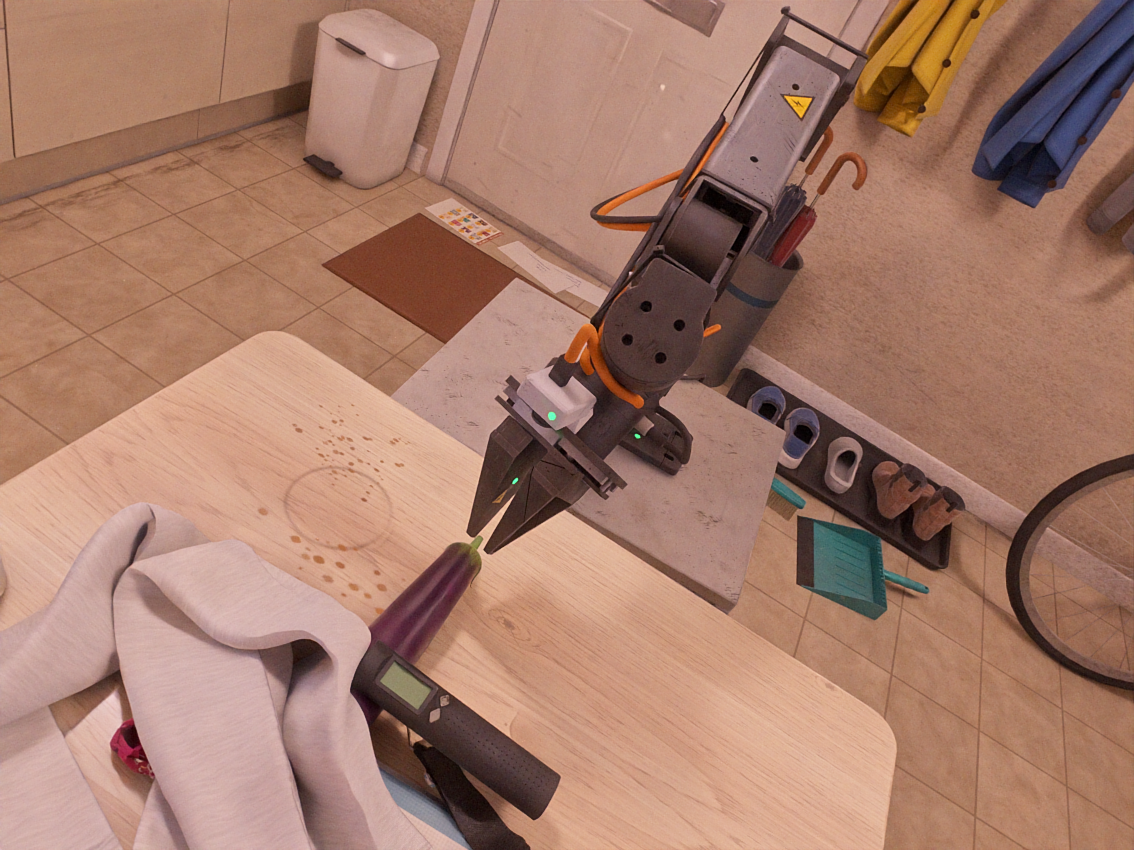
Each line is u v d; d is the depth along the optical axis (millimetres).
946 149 1982
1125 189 1797
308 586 588
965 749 1753
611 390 527
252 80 2250
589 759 593
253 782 454
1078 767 1841
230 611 528
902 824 1557
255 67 2231
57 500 580
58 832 436
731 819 601
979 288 2113
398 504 693
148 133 2110
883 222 2130
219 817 442
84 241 1848
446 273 2279
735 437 997
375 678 515
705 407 1018
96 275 1788
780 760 653
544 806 515
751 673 706
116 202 1985
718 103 2147
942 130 1964
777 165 603
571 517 757
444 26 2352
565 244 2554
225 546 569
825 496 2159
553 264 2539
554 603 681
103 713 494
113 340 1677
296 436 704
